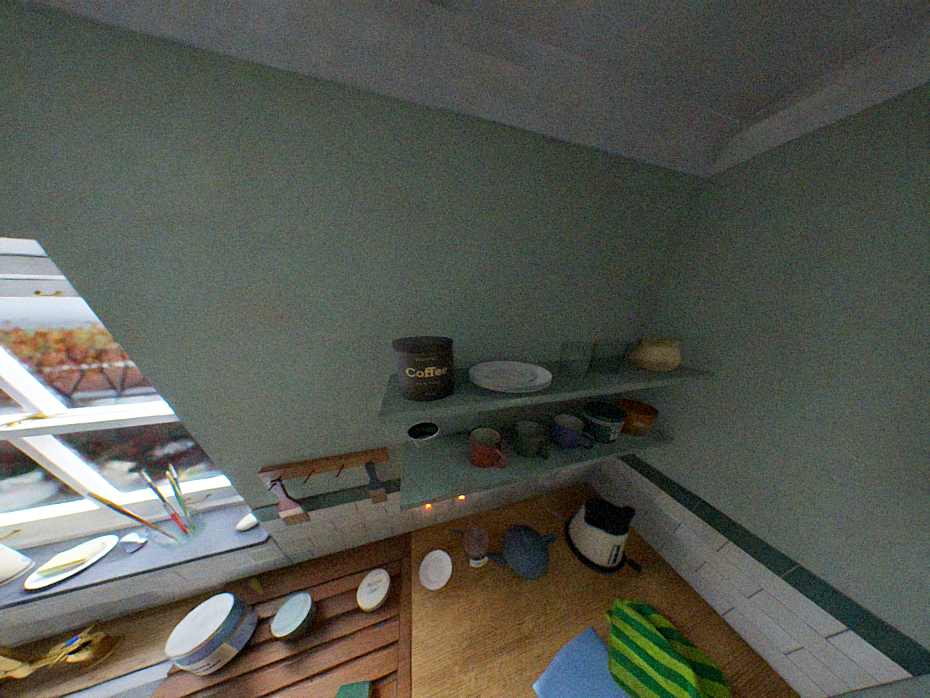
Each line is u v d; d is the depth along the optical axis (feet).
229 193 0.947
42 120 0.752
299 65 0.842
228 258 1.038
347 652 1.564
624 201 1.461
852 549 1.170
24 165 0.780
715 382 1.634
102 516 1.889
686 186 1.540
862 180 1.033
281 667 1.498
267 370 1.301
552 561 2.116
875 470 1.084
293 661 1.524
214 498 2.116
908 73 0.906
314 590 1.903
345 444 1.690
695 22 0.815
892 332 1.008
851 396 1.122
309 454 1.639
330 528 2.025
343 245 1.140
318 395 1.457
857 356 1.094
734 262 1.467
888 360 1.023
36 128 0.755
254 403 1.364
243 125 0.877
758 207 1.342
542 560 1.936
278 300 1.165
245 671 1.482
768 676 1.462
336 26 0.796
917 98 0.906
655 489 2.148
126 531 1.879
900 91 0.928
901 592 1.057
